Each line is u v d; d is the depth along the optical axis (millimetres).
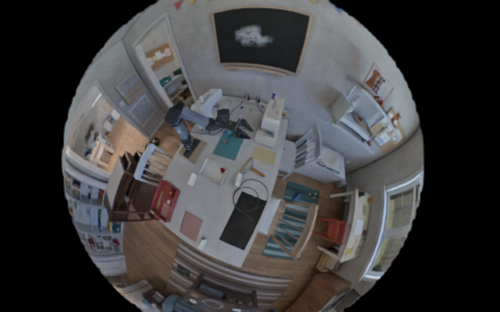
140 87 950
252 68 635
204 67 759
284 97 855
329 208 1155
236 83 896
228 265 901
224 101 1026
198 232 528
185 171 706
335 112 584
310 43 273
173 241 1004
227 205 610
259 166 712
